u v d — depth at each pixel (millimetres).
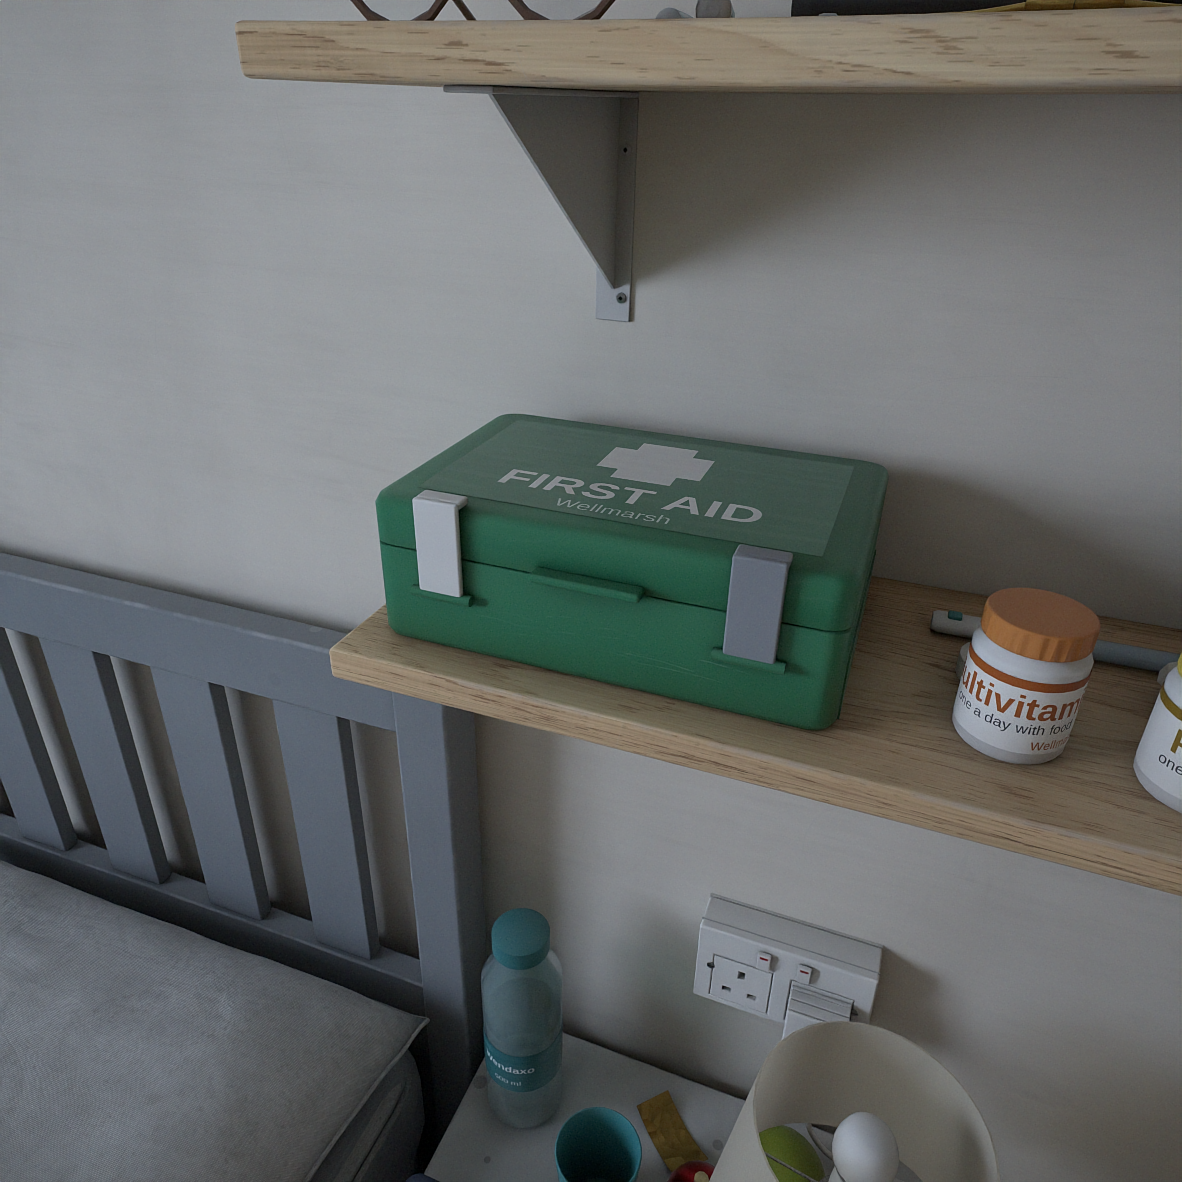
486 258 603
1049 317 499
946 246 502
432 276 623
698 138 523
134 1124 715
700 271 555
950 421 542
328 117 599
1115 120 452
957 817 407
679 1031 888
